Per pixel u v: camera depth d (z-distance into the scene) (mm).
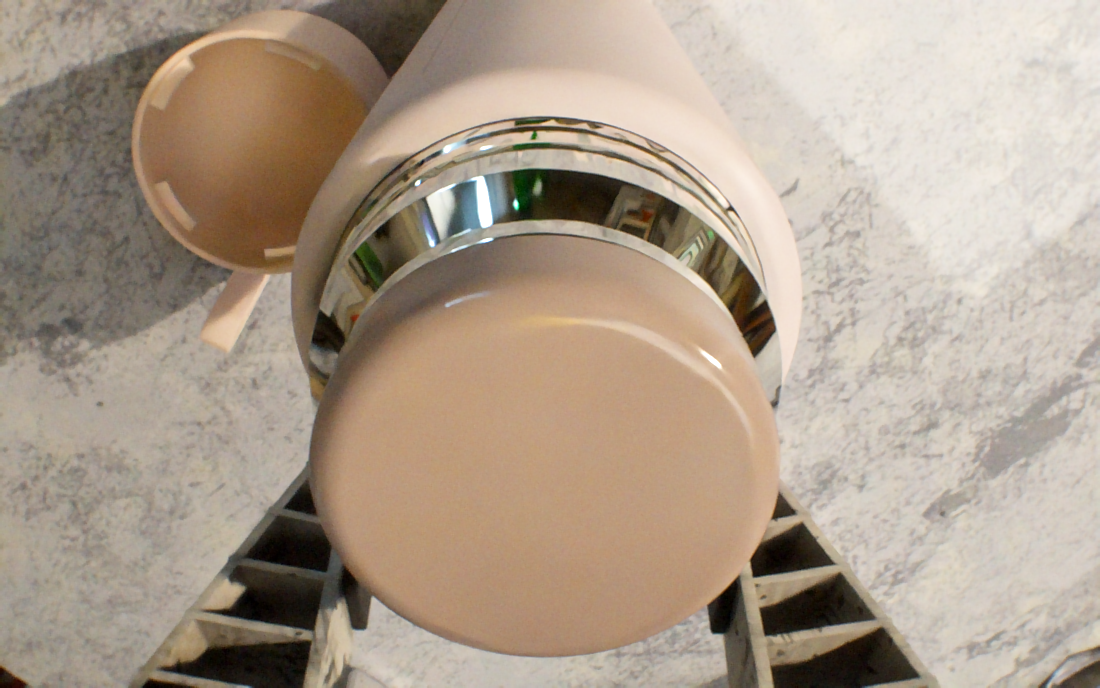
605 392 80
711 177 106
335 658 112
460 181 92
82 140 273
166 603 362
